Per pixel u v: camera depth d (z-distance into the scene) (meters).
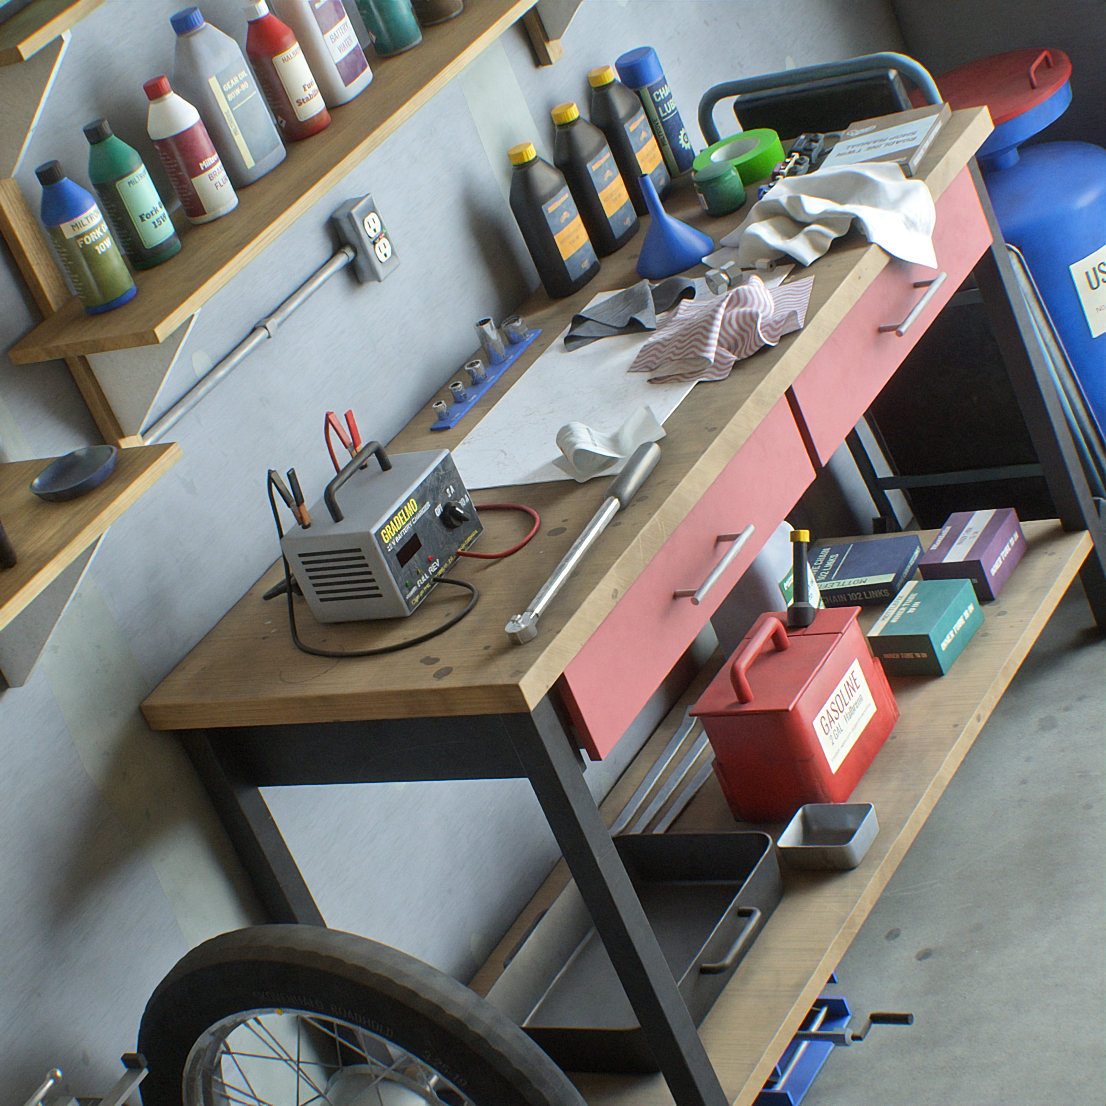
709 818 4.437
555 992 4.185
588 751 3.601
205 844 3.891
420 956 4.233
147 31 3.908
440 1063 3.359
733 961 3.987
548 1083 3.355
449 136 4.419
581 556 3.657
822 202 4.328
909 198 4.292
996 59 5.295
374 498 3.738
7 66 3.522
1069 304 5.180
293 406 4.092
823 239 4.234
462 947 4.312
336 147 3.848
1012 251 4.815
